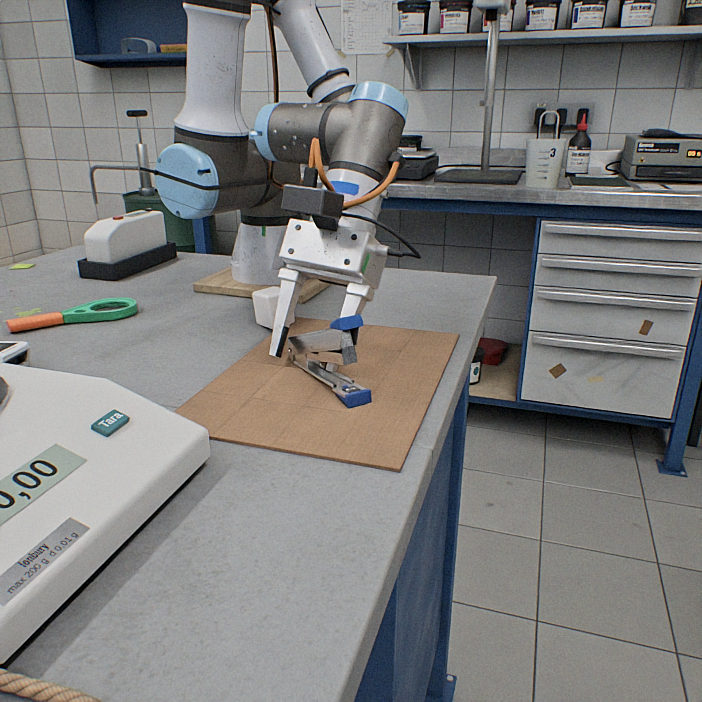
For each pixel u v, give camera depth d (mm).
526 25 2120
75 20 2630
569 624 1423
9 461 362
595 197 1739
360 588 340
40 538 324
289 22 718
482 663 1324
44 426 395
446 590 1132
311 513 402
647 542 1689
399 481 436
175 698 277
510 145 2405
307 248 593
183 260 1058
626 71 2197
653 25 2119
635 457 2098
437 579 1029
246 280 871
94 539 338
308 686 283
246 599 332
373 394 560
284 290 620
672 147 1889
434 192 1872
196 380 597
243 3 664
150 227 1014
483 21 2138
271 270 856
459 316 776
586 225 1803
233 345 684
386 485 432
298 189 535
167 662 295
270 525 391
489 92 2056
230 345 684
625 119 2253
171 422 440
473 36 2093
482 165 2148
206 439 445
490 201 1877
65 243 3252
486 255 2590
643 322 1865
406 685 808
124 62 2770
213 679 286
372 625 329
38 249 3287
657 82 2181
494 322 2686
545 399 2052
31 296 860
